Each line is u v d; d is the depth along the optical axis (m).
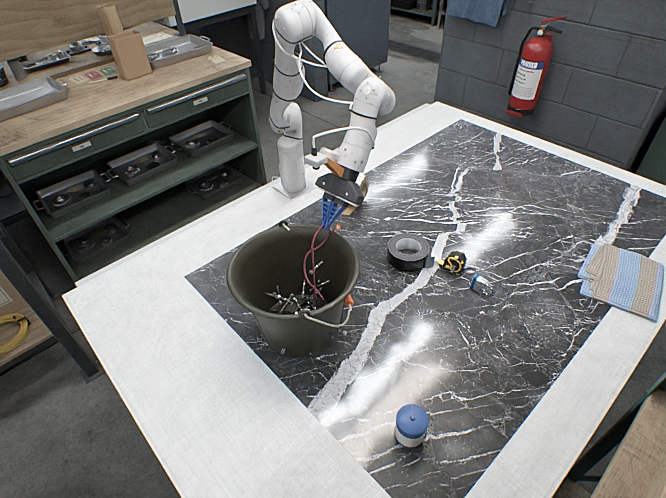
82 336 2.059
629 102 2.068
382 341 1.138
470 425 0.962
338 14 3.571
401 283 1.285
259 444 0.953
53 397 1.825
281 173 1.606
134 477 1.573
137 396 1.050
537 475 0.879
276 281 1.207
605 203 1.524
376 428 0.967
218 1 3.287
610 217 1.467
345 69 0.972
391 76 4.238
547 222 1.461
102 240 2.397
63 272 2.390
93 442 1.675
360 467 0.908
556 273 1.288
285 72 1.183
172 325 1.207
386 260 1.359
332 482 0.888
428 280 1.290
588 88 2.173
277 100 1.317
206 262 1.388
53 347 2.017
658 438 0.902
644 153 2.520
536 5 2.156
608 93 2.117
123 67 2.019
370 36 3.955
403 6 5.567
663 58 1.880
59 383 1.874
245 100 2.372
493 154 1.793
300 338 1.027
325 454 0.931
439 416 0.981
